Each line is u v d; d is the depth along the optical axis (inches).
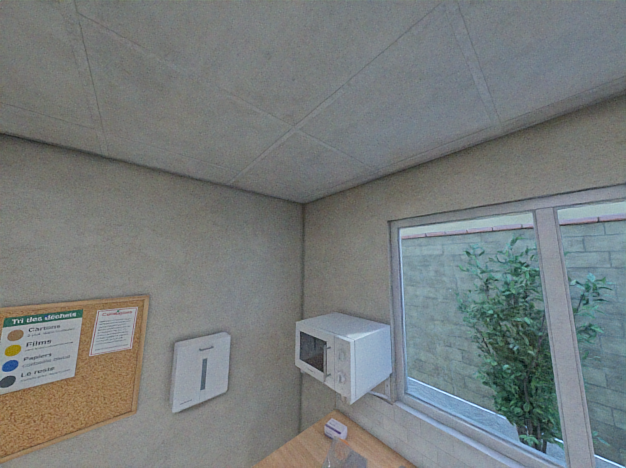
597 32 20.11
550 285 31.77
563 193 31.43
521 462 32.14
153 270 47.08
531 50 21.80
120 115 31.25
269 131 35.20
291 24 19.35
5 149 35.43
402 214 48.97
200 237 54.12
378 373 43.25
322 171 50.85
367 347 41.63
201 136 36.54
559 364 30.40
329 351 42.14
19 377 33.91
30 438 34.12
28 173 36.79
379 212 53.71
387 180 52.84
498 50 21.79
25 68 23.64
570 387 29.47
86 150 40.98
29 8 18.06
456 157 41.59
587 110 29.65
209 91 26.91
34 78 24.93
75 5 17.84
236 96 27.70
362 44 21.15
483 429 36.24
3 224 34.60
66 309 37.92
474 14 18.61
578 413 28.75
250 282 61.92
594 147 28.88
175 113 30.87
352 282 58.09
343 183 58.53
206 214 55.62
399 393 46.97
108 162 43.82
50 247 37.64
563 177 30.75
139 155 42.96
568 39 20.73
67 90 26.68
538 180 32.66
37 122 32.75
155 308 46.67
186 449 47.96
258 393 60.33
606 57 22.58
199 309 52.40
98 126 33.67
